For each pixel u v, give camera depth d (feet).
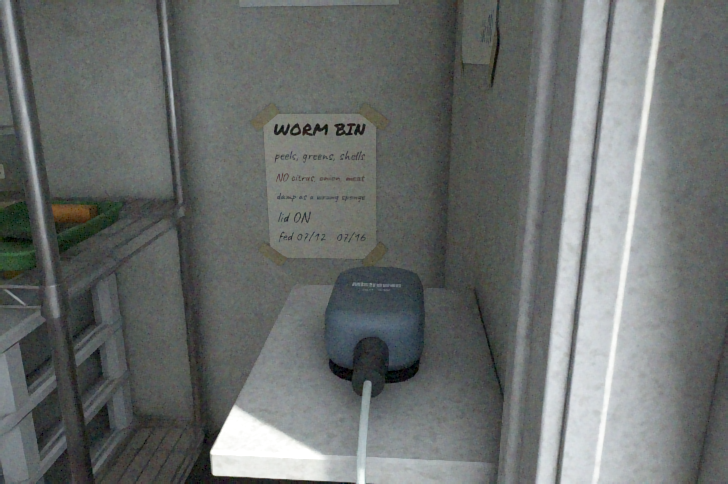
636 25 0.740
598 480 0.933
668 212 0.805
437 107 3.599
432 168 3.708
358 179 3.753
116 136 3.786
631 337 0.860
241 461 1.284
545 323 0.919
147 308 4.124
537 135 0.925
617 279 0.837
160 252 3.997
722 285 0.829
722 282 0.828
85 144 3.816
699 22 0.734
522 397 1.053
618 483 0.932
